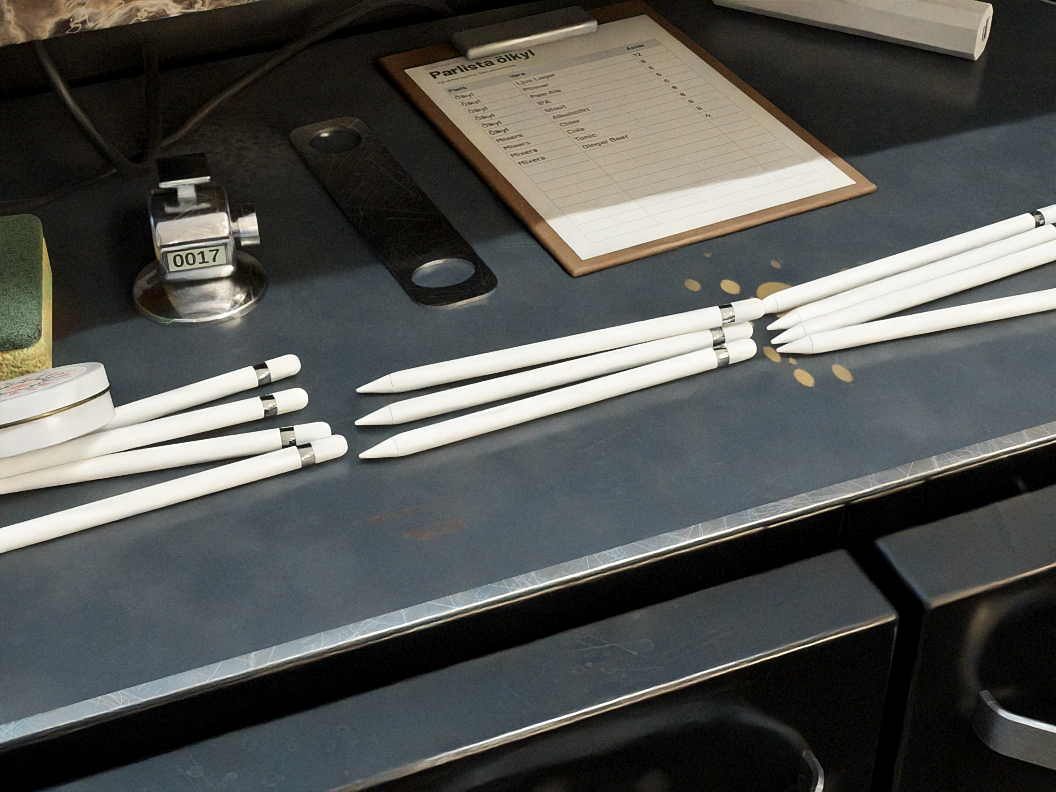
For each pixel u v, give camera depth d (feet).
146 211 2.728
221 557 2.102
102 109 2.992
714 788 2.138
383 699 1.980
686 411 2.316
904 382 2.360
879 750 2.305
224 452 2.230
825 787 2.231
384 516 2.157
